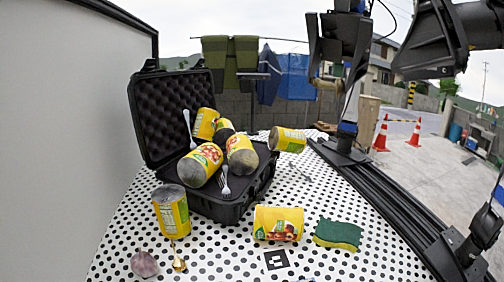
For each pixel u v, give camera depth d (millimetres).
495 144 1928
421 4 86
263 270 299
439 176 1953
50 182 187
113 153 437
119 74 458
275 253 336
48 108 186
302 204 477
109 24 343
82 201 274
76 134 274
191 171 386
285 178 598
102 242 305
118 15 344
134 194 486
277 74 1883
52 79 186
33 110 148
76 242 221
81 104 288
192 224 405
